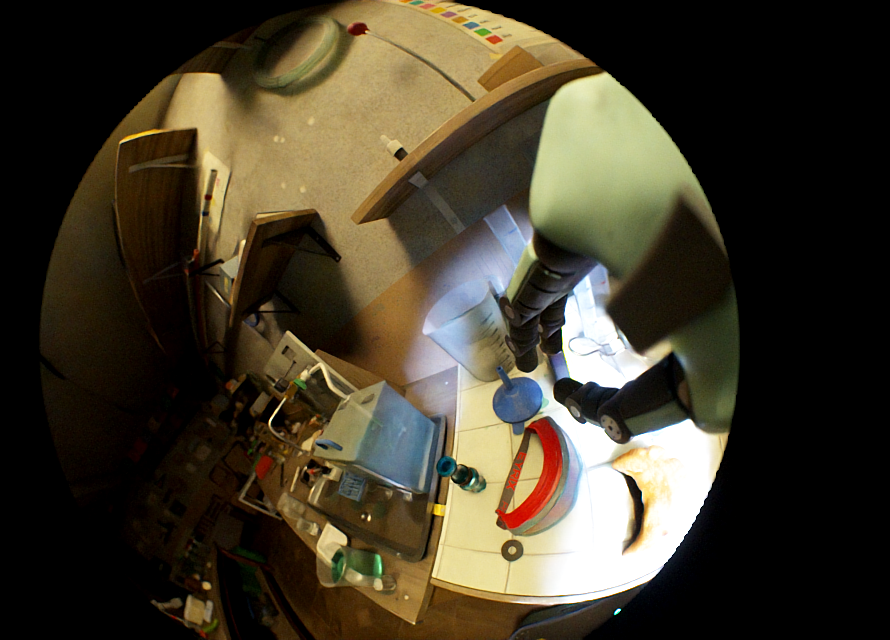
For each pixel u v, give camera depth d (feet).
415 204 1.150
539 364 1.051
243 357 3.677
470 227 1.149
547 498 0.426
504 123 0.602
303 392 2.148
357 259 1.560
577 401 0.309
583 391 0.313
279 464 3.609
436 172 0.939
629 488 0.288
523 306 0.293
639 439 0.361
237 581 2.503
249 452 6.268
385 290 1.694
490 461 0.879
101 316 1.477
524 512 0.460
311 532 1.411
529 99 0.337
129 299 2.233
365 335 2.139
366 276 1.650
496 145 0.729
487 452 0.932
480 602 1.211
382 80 0.561
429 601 0.563
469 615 1.088
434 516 0.989
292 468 3.000
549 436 0.586
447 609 1.331
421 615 0.478
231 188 1.266
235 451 9.813
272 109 0.723
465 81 0.469
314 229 1.456
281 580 3.185
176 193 1.211
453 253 1.311
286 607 2.188
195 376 6.302
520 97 0.308
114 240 1.094
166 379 5.972
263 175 1.162
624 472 0.334
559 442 0.532
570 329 0.998
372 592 0.709
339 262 1.622
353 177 1.104
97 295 1.183
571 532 0.360
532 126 0.550
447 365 2.087
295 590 2.714
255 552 4.208
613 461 0.402
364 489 1.574
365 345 2.247
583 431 0.607
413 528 0.997
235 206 1.407
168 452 6.507
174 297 2.590
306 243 1.565
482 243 1.194
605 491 0.367
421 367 2.226
